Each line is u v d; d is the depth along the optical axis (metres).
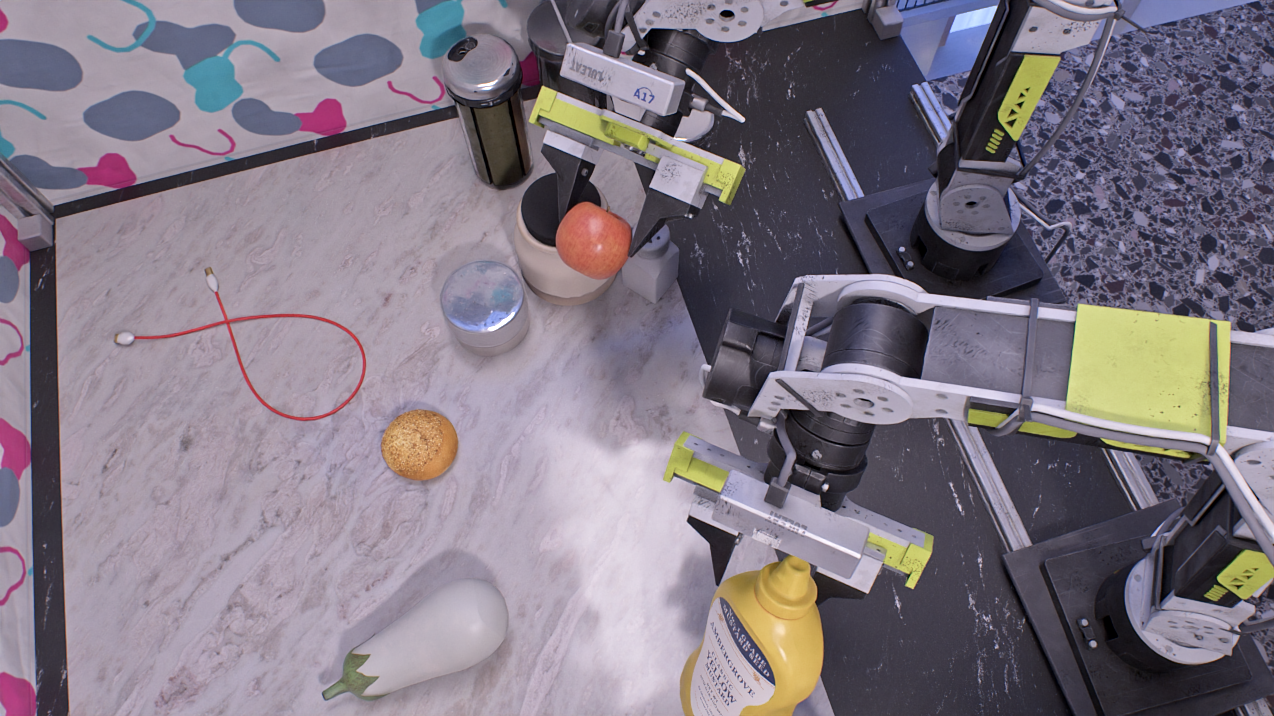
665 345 0.996
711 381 0.589
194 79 0.995
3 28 0.872
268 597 0.889
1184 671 0.803
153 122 1.030
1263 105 2.021
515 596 0.885
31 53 0.906
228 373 0.993
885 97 1.137
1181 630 0.717
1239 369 0.465
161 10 0.908
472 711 0.841
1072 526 0.903
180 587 0.894
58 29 0.892
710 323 1.008
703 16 0.694
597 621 0.873
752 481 0.566
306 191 1.094
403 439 0.917
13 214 1.047
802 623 0.618
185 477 0.943
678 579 0.889
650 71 0.681
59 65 0.928
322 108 1.087
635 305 1.018
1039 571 0.859
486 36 0.956
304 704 0.846
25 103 0.955
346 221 1.074
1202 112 2.015
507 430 0.958
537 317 1.014
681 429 0.955
